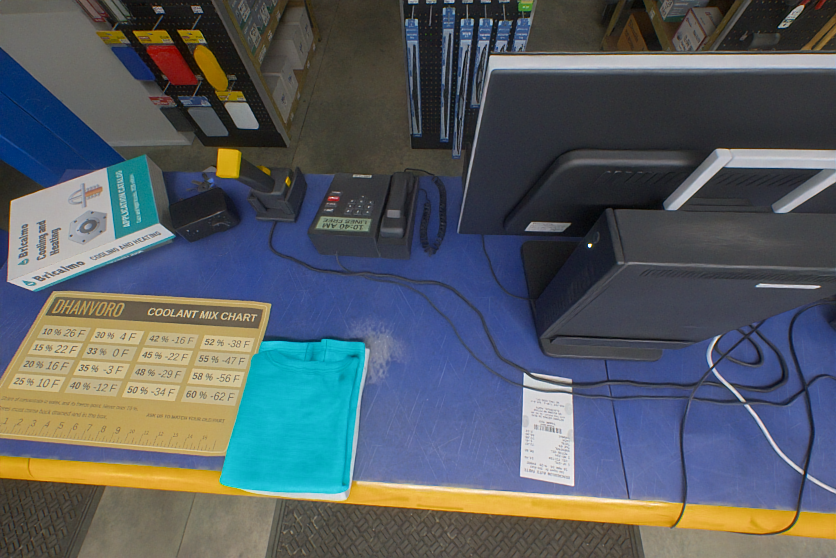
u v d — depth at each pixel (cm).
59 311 61.3
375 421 51.6
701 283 31.2
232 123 204.7
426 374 54.3
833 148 28.1
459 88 161.4
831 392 51.0
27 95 73.9
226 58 168.2
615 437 49.5
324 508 133.4
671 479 47.0
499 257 63.0
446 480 47.9
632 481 47.1
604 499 48.2
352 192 65.4
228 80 178.4
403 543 127.4
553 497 48.6
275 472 46.3
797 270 28.1
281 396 51.6
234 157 51.8
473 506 49.5
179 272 64.1
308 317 59.3
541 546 125.5
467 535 127.8
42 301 62.6
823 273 28.3
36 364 57.2
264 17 188.9
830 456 47.5
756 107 23.8
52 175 80.0
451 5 141.8
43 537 132.6
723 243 29.1
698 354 54.1
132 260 65.7
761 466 47.3
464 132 200.7
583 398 51.9
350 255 63.6
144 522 133.9
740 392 51.5
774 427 49.3
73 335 59.2
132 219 62.5
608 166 29.4
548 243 62.0
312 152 216.8
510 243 64.2
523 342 56.0
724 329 42.2
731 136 27.1
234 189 72.4
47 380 56.0
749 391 51.5
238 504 135.4
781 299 33.3
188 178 74.3
